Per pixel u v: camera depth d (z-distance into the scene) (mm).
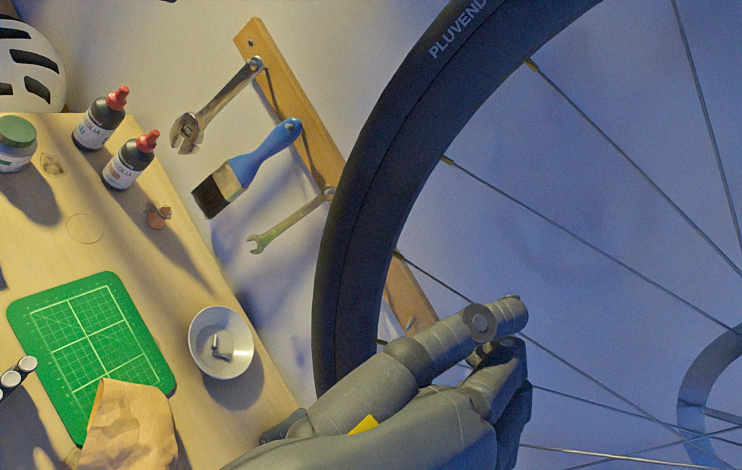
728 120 401
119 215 608
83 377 472
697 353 453
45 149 569
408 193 280
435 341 164
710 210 422
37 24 815
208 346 612
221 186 616
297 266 661
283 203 648
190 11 649
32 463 406
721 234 422
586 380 509
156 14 680
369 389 143
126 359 518
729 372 443
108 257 566
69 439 438
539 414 543
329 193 542
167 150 731
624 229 459
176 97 698
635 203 450
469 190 524
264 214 668
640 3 412
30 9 815
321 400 145
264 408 639
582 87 449
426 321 564
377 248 297
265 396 651
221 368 608
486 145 504
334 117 582
